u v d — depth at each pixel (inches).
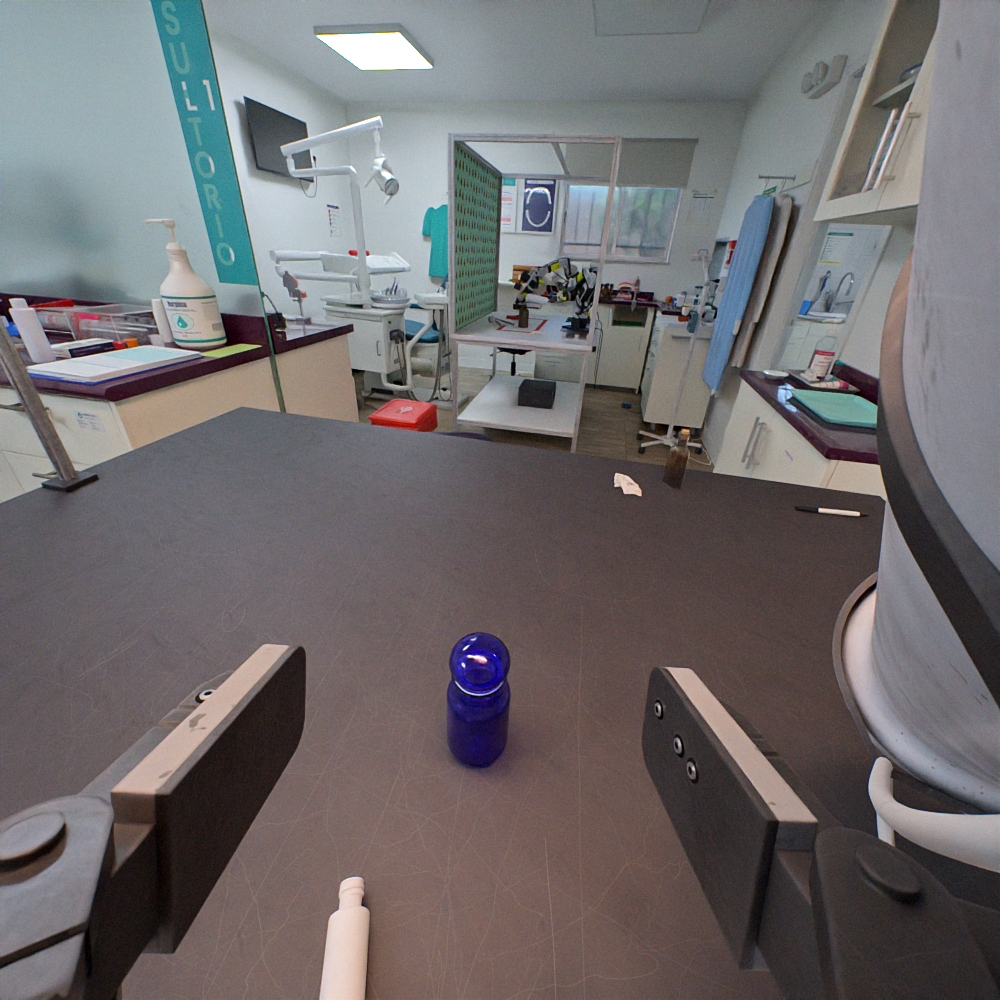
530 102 155.87
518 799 15.79
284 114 137.17
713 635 23.17
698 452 127.08
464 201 105.00
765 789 2.25
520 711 18.81
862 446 41.97
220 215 56.13
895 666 5.13
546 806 15.64
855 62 75.86
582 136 84.91
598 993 11.74
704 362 127.10
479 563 27.49
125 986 11.44
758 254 93.71
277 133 135.59
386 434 45.24
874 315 60.43
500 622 23.23
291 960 12.00
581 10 95.74
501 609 24.08
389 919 12.82
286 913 12.83
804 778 16.93
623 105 151.32
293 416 48.47
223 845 2.43
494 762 16.89
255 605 23.44
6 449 51.36
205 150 52.84
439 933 12.61
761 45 106.66
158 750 2.19
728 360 111.57
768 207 90.75
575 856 14.38
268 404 65.29
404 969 11.95
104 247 61.96
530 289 121.99
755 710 19.40
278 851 14.11
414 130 168.95
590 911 13.20
